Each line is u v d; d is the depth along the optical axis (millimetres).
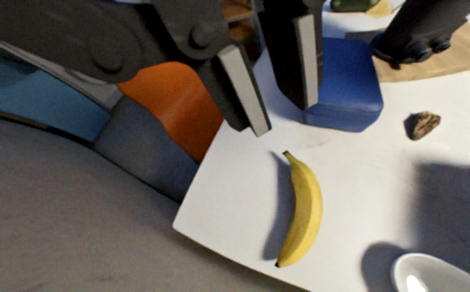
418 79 301
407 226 200
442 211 202
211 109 742
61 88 1220
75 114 1321
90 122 1440
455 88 281
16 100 1103
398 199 216
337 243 210
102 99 1540
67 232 139
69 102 1271
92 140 1496
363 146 266
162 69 631
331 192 245
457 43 305
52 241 125
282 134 305
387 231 201
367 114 223
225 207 266
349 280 186
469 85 279
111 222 193
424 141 246
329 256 205
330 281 190
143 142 1345
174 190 1096
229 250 234
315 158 274
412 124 253
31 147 450
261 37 1739
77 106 1319
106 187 358
